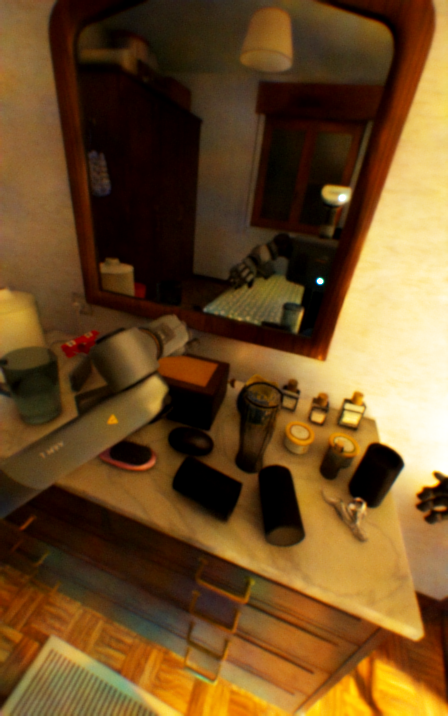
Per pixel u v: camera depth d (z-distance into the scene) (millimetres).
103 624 1013
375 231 647
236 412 796
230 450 677
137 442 667
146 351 373
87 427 339
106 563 734
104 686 886
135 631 916
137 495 555
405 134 560
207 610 666
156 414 376
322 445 723
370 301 716
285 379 895
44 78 722
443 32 488
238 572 535
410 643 1060
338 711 898
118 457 601
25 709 833
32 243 968
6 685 871
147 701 871
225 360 934
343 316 753
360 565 490
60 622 1005
